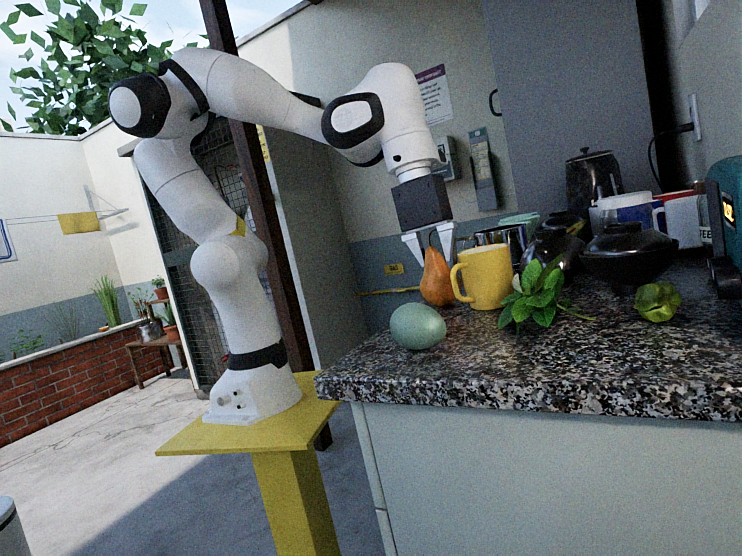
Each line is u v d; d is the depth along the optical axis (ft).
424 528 1.540
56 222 12.262
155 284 11.890
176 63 2.352
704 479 1.054
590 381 1.117
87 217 11.264
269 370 2.784
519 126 4.549
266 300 2.810
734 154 2.558
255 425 2.662
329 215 8.439
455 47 7.008
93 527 5.595
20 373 9.817
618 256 1.676
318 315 7.716
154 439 8.018
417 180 2.207
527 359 1.346
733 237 1.126
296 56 8.581
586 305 1.764
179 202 2.627
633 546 1.177
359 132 2.166
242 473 6.130
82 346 11.009
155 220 8.993
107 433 8.850
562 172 4.436
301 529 2.891
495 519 1.381
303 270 7.511
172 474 6.543
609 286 1.972
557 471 1.241
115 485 6.586
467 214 7.505
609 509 1.188
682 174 4.274
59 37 13.379
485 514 1.397
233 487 5.820
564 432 1.206
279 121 2.562
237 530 4.913
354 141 2.203
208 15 5.563
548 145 4.448
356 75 8.008
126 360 11.929
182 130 2.617
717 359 1.087
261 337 2.763
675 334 1.292
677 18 3.587
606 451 1.159
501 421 1.297
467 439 1.370
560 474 1.238
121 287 13.629
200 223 2.721
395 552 1.648
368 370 1.557
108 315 12.502
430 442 1.446
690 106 3.371
